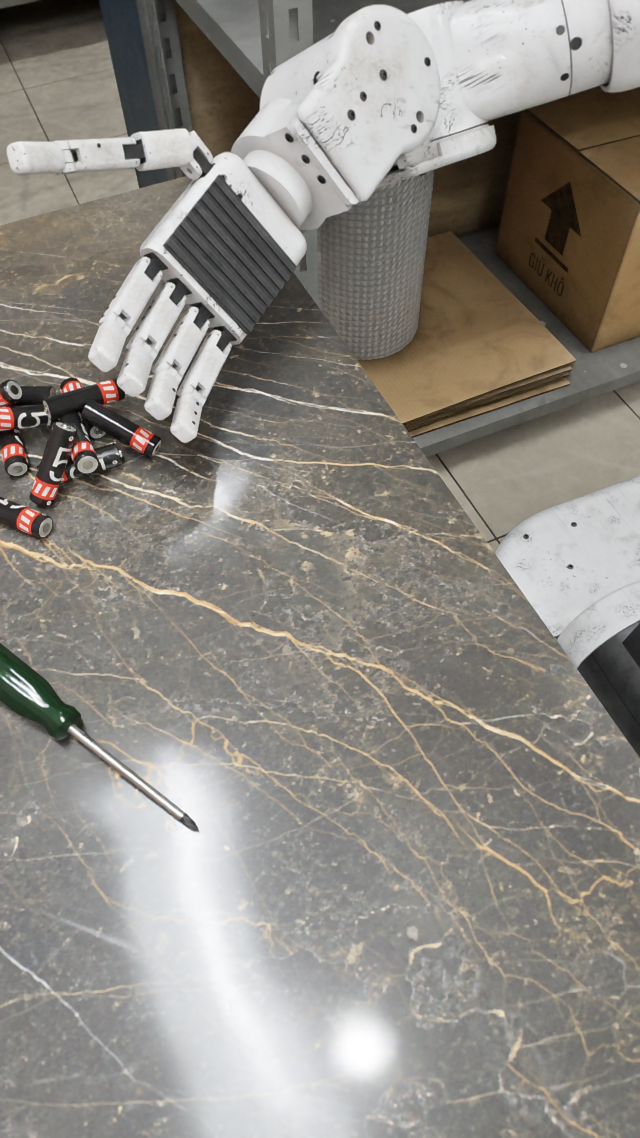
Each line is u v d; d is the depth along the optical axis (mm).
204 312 472
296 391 515
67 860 351
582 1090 299
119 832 358
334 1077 303
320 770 373
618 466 1419
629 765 371
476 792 365
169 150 436
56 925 336
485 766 372
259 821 360
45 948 330
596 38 492
